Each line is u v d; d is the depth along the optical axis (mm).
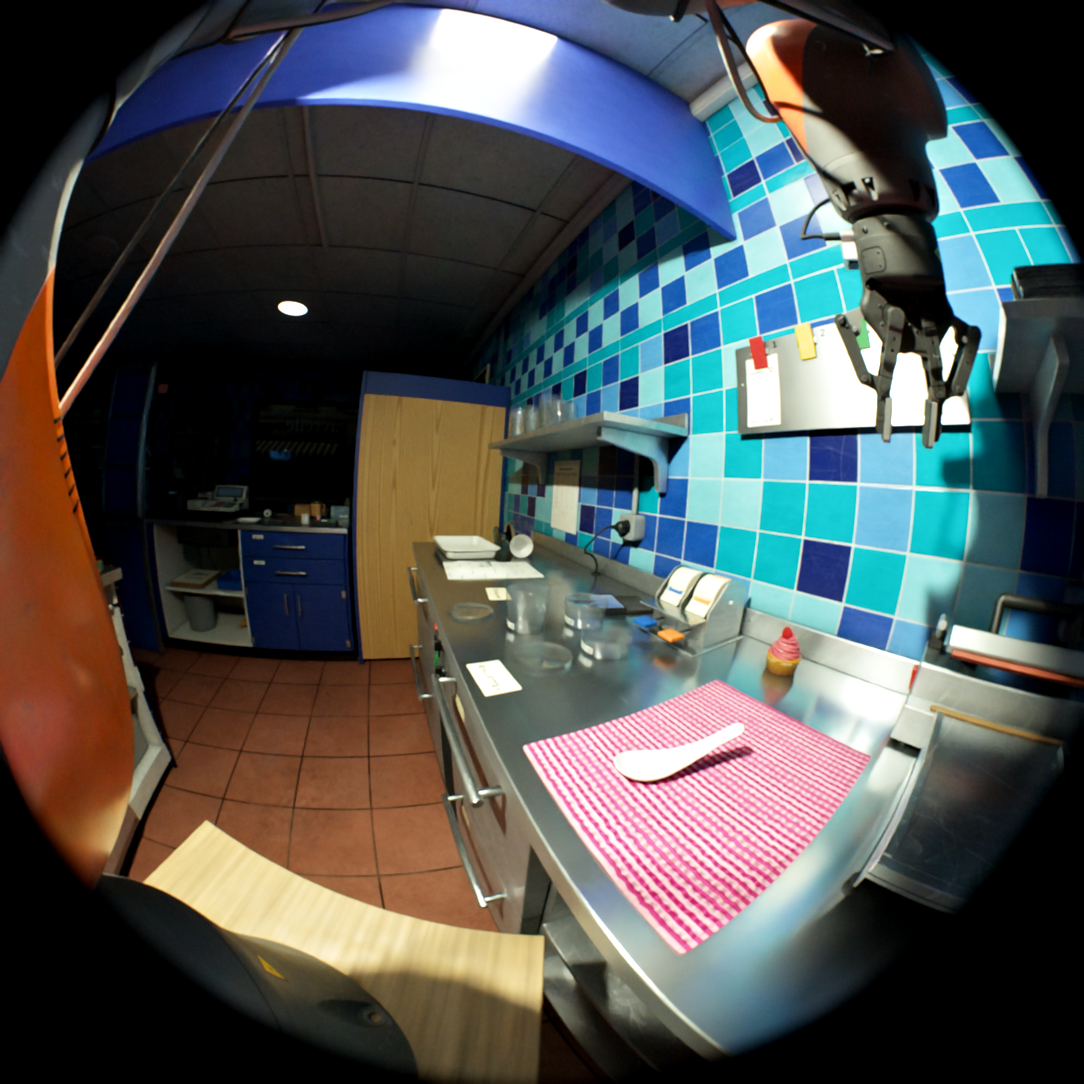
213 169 78
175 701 952
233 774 746
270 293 1833
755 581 639
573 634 655
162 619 1291
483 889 497
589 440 1089
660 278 905
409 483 1952
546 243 1590
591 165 995
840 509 473
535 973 107
